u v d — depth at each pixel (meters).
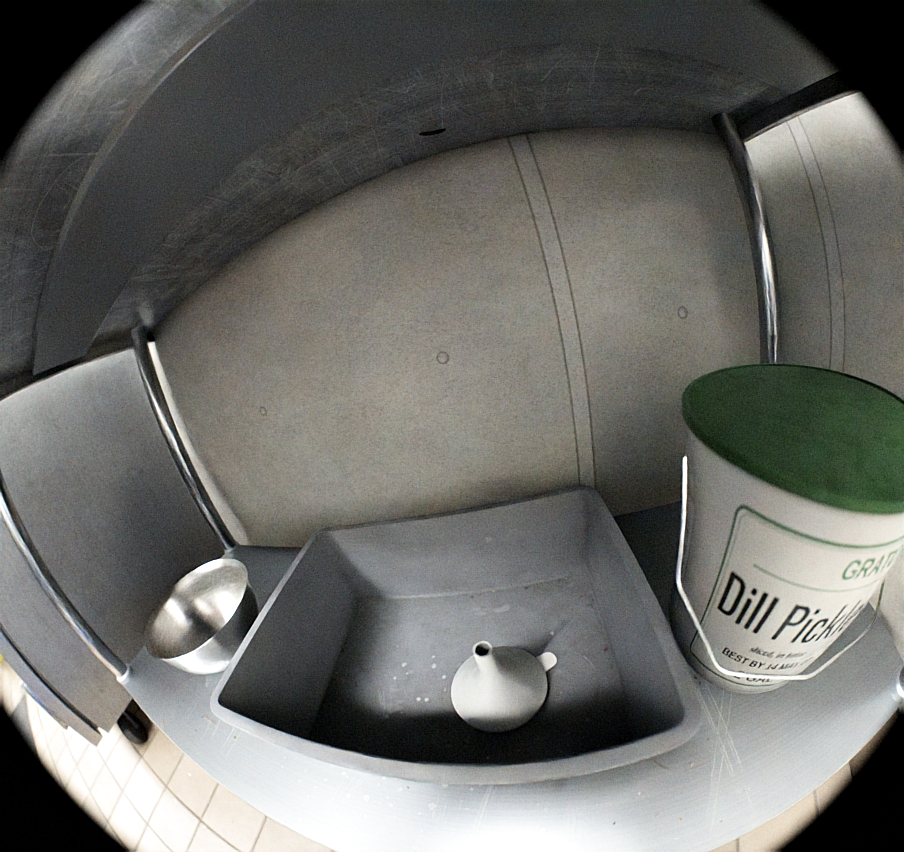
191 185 0.173
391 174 0.372
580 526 0.367
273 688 0.226
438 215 0.393
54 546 0.246
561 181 0.345
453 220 0.393
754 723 0.107
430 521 0.381
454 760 0.197
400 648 0.351
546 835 0.101
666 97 0.180
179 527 0.639
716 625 0.170
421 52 0.122
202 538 0.709
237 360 0.535
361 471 0.586
